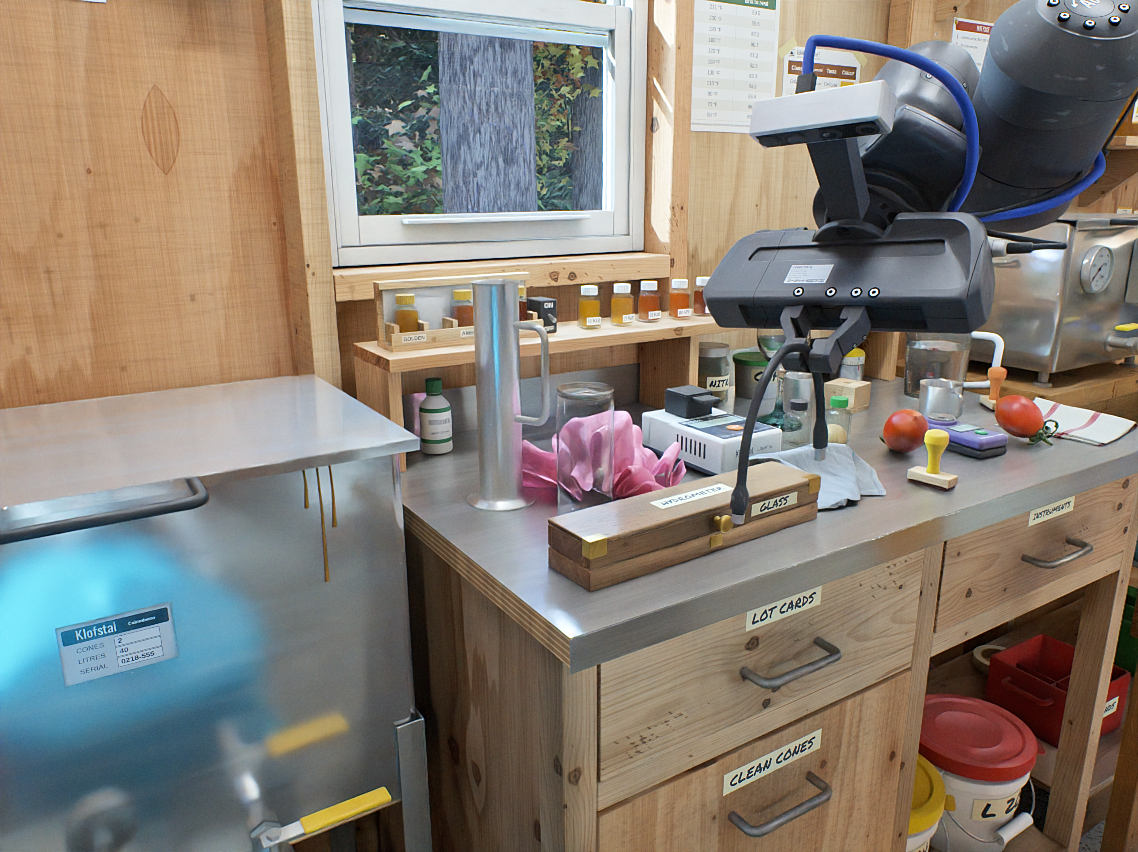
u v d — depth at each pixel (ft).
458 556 2.891
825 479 3.332
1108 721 5.746
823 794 3.087
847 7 5.425
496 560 2.777
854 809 3.442
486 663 2.923
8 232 3.330
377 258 4.090
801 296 1.956
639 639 2.432
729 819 3.000
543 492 3.399
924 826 4.114
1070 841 4.752
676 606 2.483
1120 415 5.635
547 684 2.531
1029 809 5.793
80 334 3.541
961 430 3.877
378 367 3.611
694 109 4.957
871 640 3.234
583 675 2.486
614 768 2.635
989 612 3.684
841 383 4.601
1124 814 4.929
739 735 2.942
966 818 4.606
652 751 2.711
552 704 2.523
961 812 4.606
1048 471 3.607
